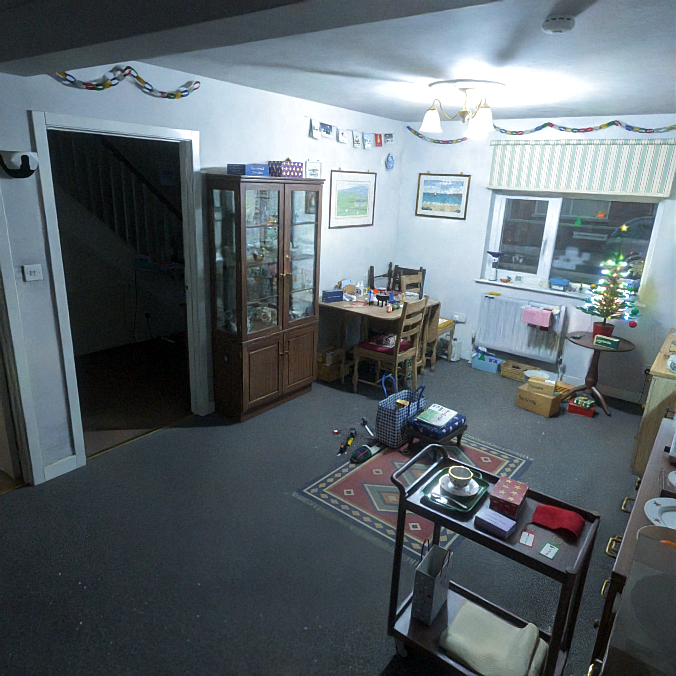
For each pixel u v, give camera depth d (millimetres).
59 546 2527
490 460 3482
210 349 3855
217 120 3462
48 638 2040
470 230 5148
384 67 2772
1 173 2525
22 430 2895
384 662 2001
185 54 2697
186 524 2721
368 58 2583
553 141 4416
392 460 3423
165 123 3163
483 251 5113
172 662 1962
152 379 4565
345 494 3032
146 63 2982
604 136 4276
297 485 3106
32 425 2899
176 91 3176
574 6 1719
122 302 5287
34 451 2941
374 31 2107
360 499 2991
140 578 2352
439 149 5164
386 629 2146
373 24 2013
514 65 2593
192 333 3745
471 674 1834
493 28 1996
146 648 2014
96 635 2060
